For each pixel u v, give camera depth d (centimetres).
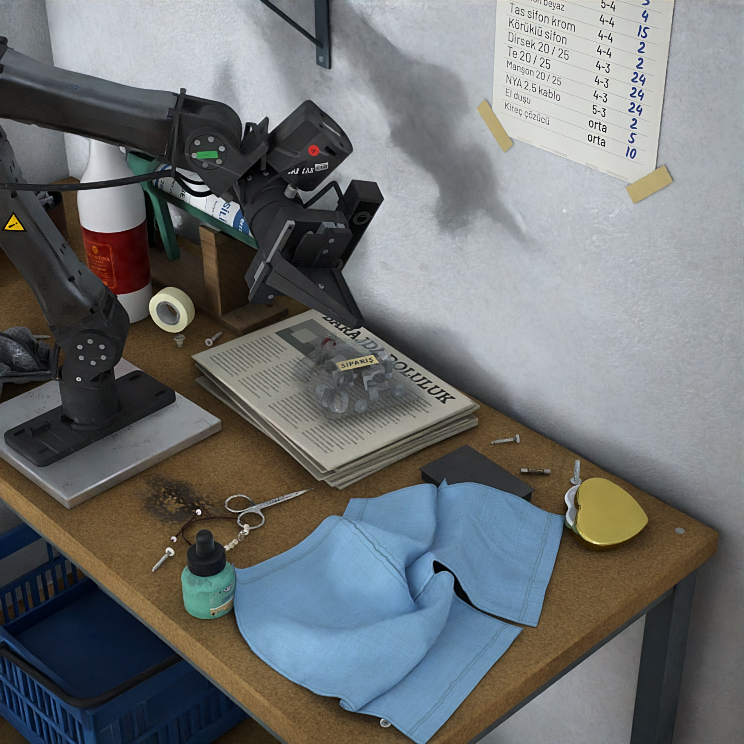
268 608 133.9
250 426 160.0
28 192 144.5
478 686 125.5
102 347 149.2
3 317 181.1
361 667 126.1
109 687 222.3
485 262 156.4
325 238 136.2
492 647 129.3
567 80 137.4
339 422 154.4
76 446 153.4
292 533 143.8
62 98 135.4
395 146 160.4
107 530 144.5
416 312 169.0
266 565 139.2
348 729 121.4
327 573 137.9
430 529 141.6
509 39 141.0
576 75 136.3
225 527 144.7
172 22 184.1
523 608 133.7
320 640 127.6
